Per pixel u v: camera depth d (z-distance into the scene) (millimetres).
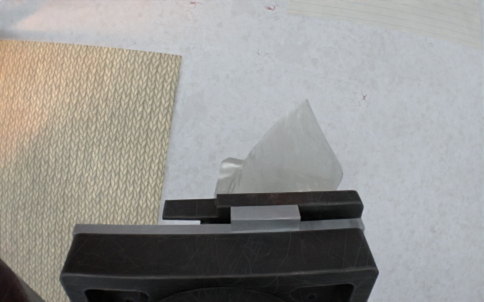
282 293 110
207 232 120
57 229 304
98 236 116
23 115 302
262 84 316
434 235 324
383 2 321
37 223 303
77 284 104
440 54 324
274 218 119
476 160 326
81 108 305
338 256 111
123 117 307
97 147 306
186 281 105
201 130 314
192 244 115
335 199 128
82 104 305
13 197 302
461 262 325
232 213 121
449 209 324
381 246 321
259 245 115
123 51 306
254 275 105
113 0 310
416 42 322
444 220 324
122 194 307
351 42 319
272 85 316
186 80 313
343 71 319
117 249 112
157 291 107
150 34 312
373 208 321
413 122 322
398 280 322
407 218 322
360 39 320
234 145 315
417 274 323
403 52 322
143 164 307
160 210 312
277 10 316
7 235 302
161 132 308
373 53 320
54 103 304
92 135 305
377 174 321
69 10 308
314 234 119
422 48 323
